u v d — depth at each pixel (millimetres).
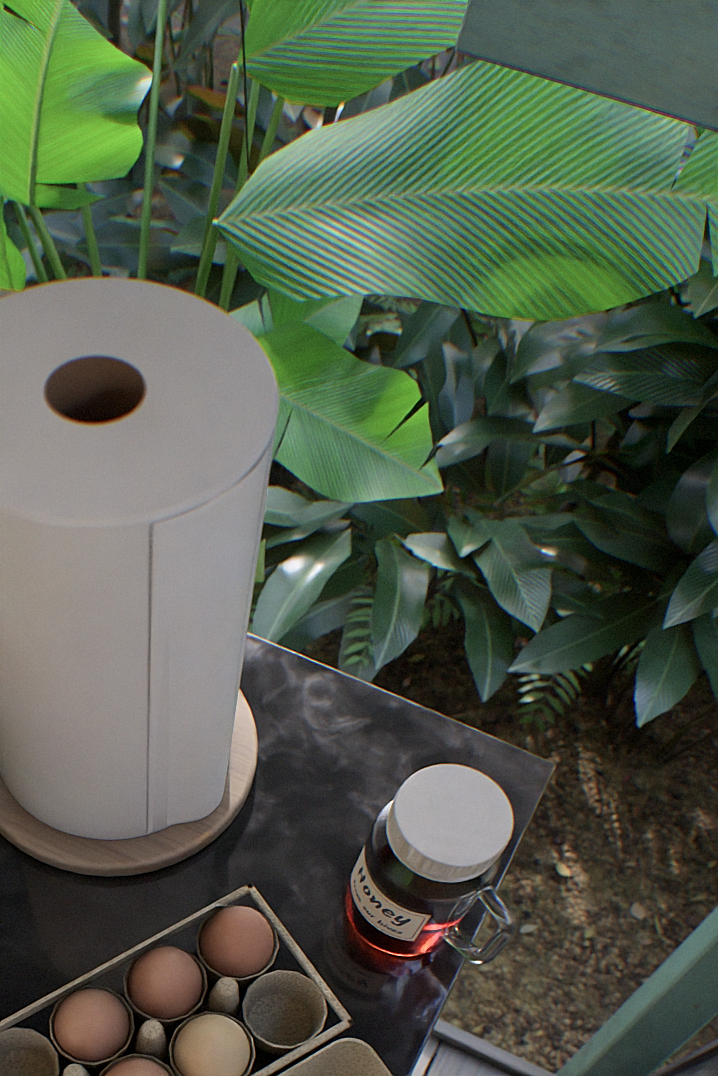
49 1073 596
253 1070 598
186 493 387
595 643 1681
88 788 574
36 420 402
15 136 1192
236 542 424
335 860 643
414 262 1068
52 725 521
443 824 517
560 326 1545
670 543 1548
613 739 2207
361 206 1083
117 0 1956
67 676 477
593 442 1863
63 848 632
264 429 398
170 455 394
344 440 1181
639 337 1314
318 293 1099
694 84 768
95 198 1203
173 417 401
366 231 1080
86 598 423
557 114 995
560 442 1652
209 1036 543
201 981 578
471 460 2058
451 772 527
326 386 1170
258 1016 607
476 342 2127
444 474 2024
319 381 1170
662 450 1614
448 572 1918
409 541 1802
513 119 1006
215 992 569
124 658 463
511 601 1685
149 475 390
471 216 1050
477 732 673
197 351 414
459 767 528
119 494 387
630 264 1027
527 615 1669
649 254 1019
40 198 1243
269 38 1171
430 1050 1798
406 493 1175
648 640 1598
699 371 1354
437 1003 610
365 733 674
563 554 1922
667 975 1526
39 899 638
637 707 1581
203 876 641
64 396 427
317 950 623
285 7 1147
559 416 1416
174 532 395
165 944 626
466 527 1809
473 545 1756
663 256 1016
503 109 1004
